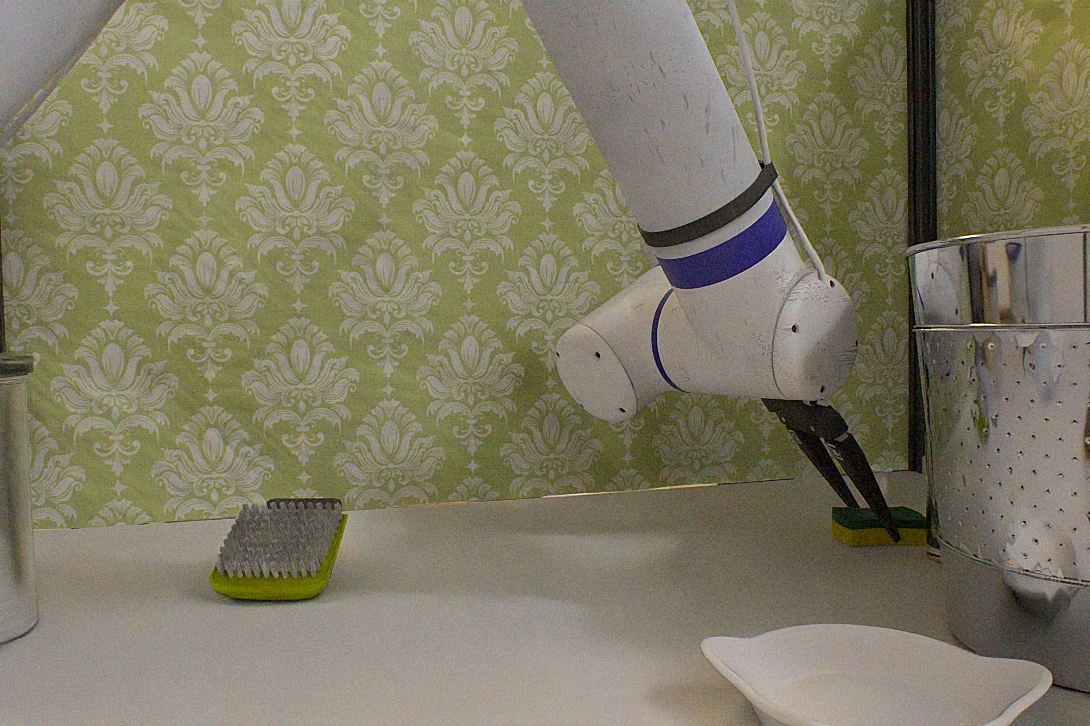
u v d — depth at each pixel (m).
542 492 1.104
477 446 1.084
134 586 0.726
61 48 0.453
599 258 1.111
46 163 0.937
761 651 0.503
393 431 1.047
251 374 1.006
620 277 1.116
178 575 0.759
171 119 0.970
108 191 0.952
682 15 0.515
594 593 0.690
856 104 1.208
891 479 1.173
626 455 1.128
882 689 0.482
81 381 0.951
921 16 1.185
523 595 0.688
